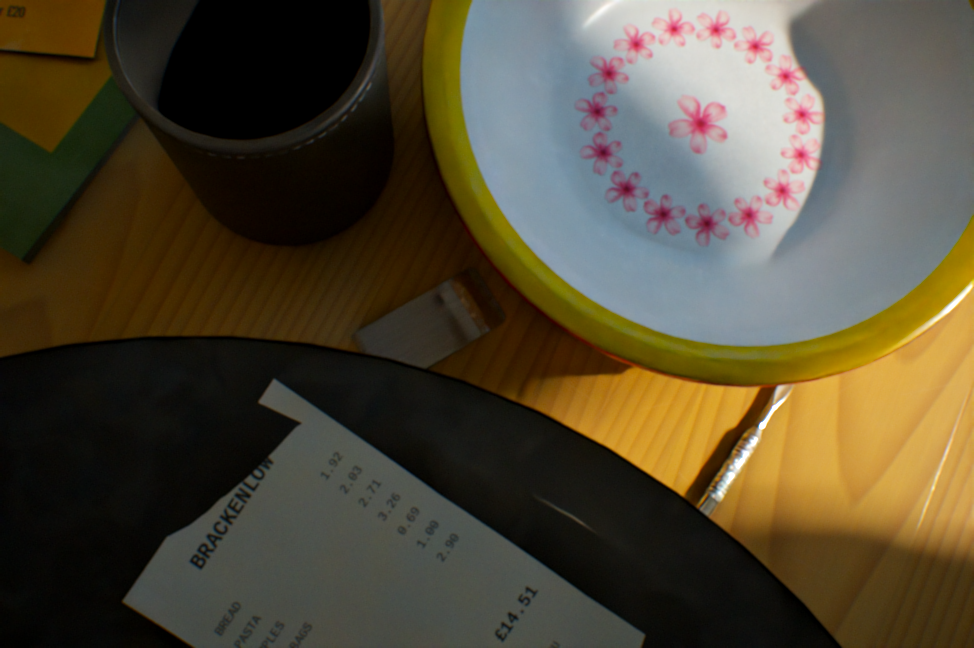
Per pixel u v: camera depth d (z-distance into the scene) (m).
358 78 0.284
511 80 0.366
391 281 0.373
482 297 0.373
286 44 0.377
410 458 0.293
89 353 0.294
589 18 0.392
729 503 0.362
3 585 0.290
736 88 0.391
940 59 0.367
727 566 0.290
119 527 0.292
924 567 0.360
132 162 0.378
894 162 0.373
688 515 0.293
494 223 0.330
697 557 0.290
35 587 0.291
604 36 0.393
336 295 0.371
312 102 0.383
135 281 0.368
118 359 0.294
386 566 0.290
